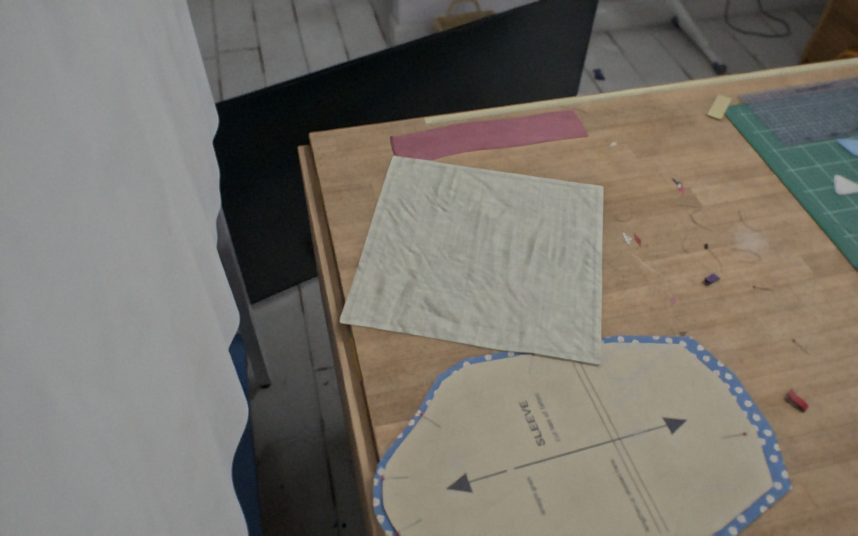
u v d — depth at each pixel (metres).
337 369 1.157
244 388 1.630
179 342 0.611
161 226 0.563
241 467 1.503
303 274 2.064
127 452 0.412
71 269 0.365
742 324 0.927
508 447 0.800
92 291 0.390
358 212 1.051
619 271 0.984
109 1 0.552
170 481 0.506
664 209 1.067
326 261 1.018
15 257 0.305
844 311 0.944
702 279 0.977
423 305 0.936
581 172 1.119
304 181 1.133
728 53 3.004
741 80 1.294
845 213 1.063
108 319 0.410
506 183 1.097
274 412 1.844
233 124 1.571
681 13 2.788
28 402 0.251
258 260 1.919
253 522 1.427
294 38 3.022
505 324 0.918
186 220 0.737
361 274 0.970
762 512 0.758
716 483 0.778
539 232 1.028
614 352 0.888
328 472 1.739
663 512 0.755
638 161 1.139
